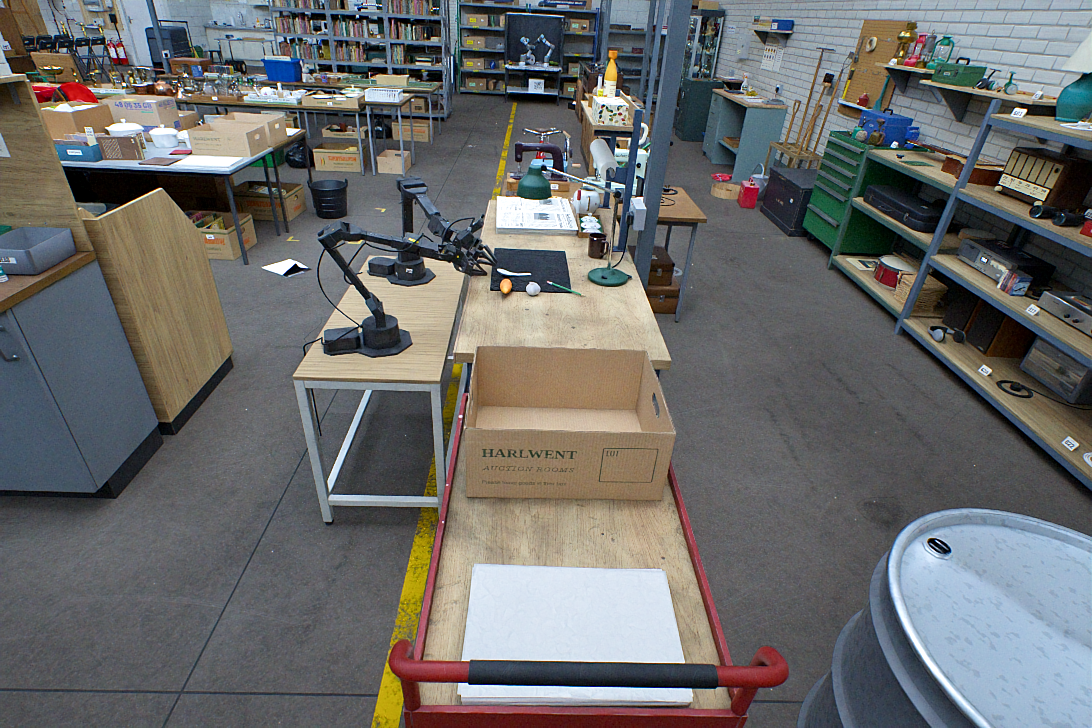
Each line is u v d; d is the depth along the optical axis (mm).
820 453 2726
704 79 9260
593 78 9013
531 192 1997
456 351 1709
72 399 2025
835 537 2283
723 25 9251
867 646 1114
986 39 3867
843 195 4700
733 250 5075
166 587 1942
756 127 6928
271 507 2268
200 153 4182
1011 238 3554
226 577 1987
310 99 6138
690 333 3698
